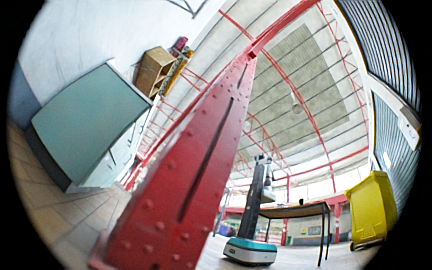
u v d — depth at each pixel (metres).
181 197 0.385
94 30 0.422
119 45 0.751
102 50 0.618
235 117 0.791
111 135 0.611
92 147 0.506
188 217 0.362
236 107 0.851
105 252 0.173
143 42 1.017
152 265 0.207
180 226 0.329
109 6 0.376
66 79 0.446
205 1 0.458
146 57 1.220
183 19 1.236
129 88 0.806
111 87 0.710
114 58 0.785
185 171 0.441
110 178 1.064
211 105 0.696
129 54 0.973
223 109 0.749
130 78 1.344
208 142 0.570
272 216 1.792
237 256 0.760
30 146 0.202
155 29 0.996
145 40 1.017
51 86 0.339
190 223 0.353
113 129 0.632
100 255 0.142
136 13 0.615
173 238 0.294
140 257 0.199
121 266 0.146
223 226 8.031
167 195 0.360
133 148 1.441
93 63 0.620
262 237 5.713
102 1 0.305
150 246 0.239
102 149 0.544
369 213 0.667
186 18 1.265
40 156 0.248
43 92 0.289
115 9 0.433
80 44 0.396
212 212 0.422
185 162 0.458
